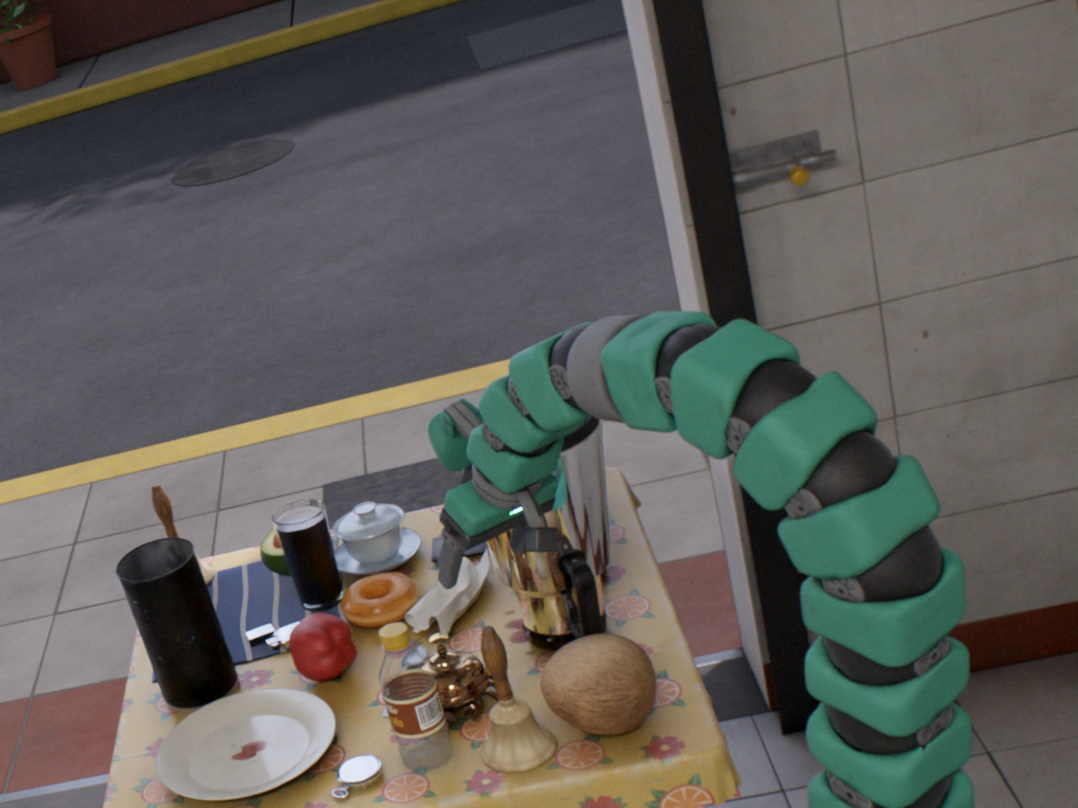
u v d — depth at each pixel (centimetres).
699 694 178.7
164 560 209.6
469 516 162.5
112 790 197.9
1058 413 261.4
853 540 120.3
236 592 232.7
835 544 121.8
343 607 214.2
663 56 237.5
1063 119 241.7
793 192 251.3
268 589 230.5
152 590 200.4
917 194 249.1
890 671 125.7
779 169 244.7
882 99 243.7
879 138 246.2
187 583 201.3
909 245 252.7
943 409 263.4
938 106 243.1
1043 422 262.3
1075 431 262.3
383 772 184.2
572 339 142.7
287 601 225.8
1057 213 247.8
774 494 125.2
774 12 240.2
